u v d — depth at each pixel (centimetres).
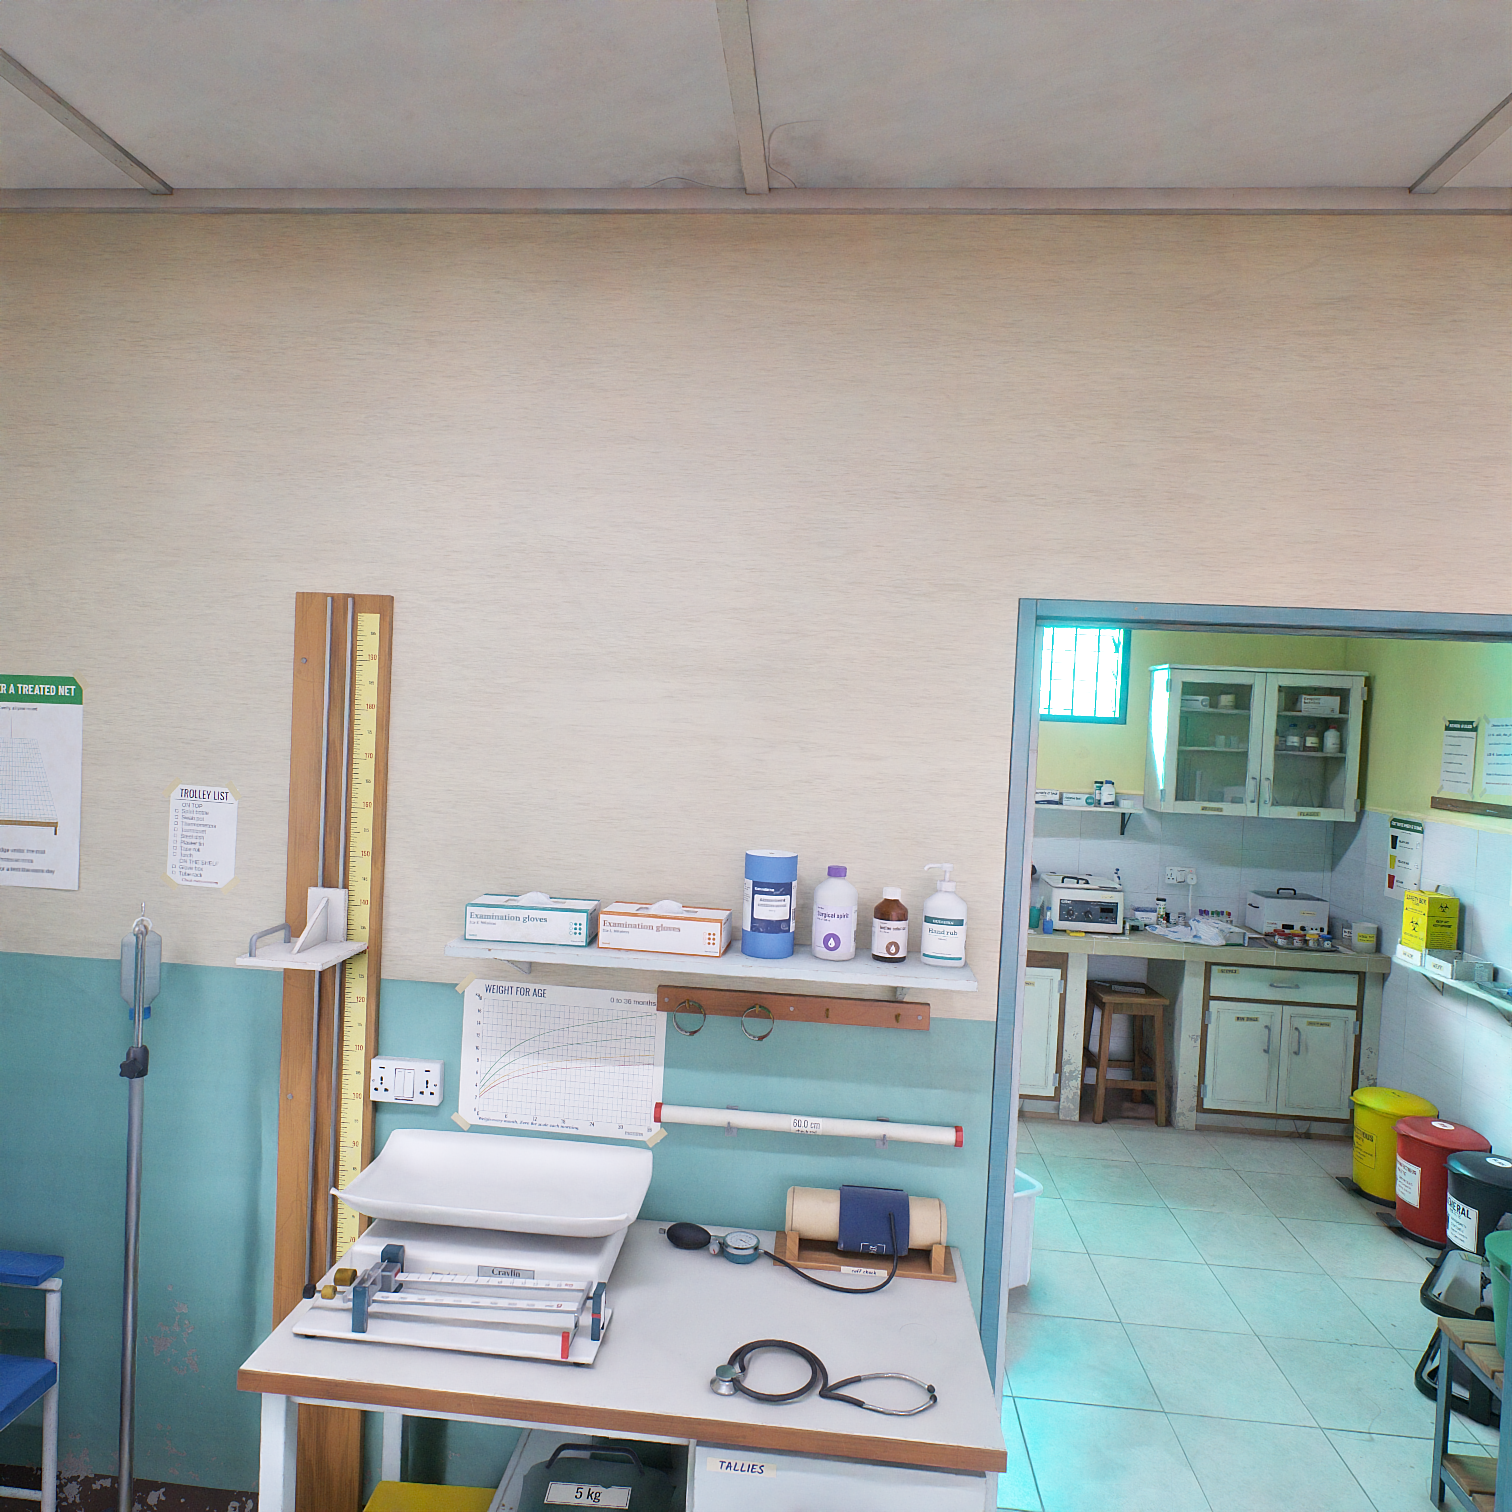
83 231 207.4
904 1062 196.9
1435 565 185.8
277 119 177.4
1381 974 455.2
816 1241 193.9
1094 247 189.8
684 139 177.8
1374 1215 388.6
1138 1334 304.0
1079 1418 265.5
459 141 181.7
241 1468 211.4
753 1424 144.6
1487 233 183.6
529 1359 156.7
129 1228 191.0
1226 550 189.1
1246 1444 258.5
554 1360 156.7
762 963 180.7
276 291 204.1
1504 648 385.7
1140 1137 453.5
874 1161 197.9
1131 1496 239.0
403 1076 202.8
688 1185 201.3
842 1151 198.4
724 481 197.1
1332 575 187.5
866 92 162.3
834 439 195.0
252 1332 210.4
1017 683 192.7
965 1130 196.2
